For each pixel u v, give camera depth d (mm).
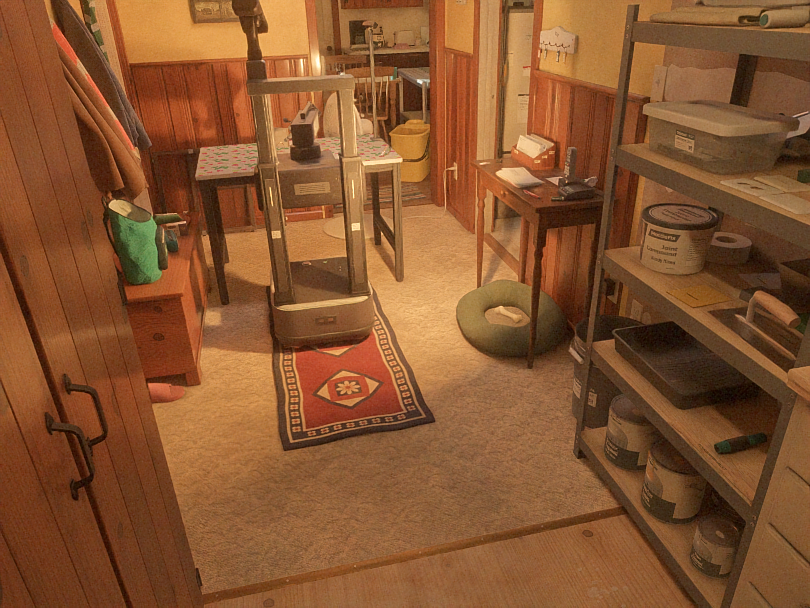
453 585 1770
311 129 2729
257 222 4603
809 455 1153
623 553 1854
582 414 2146
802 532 1193
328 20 7782
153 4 3868
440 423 2438
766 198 1269
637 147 1721
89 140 2206
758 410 1698
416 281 3645
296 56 4164
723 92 1843
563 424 2411
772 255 1743
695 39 1365
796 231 1167
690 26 1375
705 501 1899
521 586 1761
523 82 4126
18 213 759
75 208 981
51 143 910
